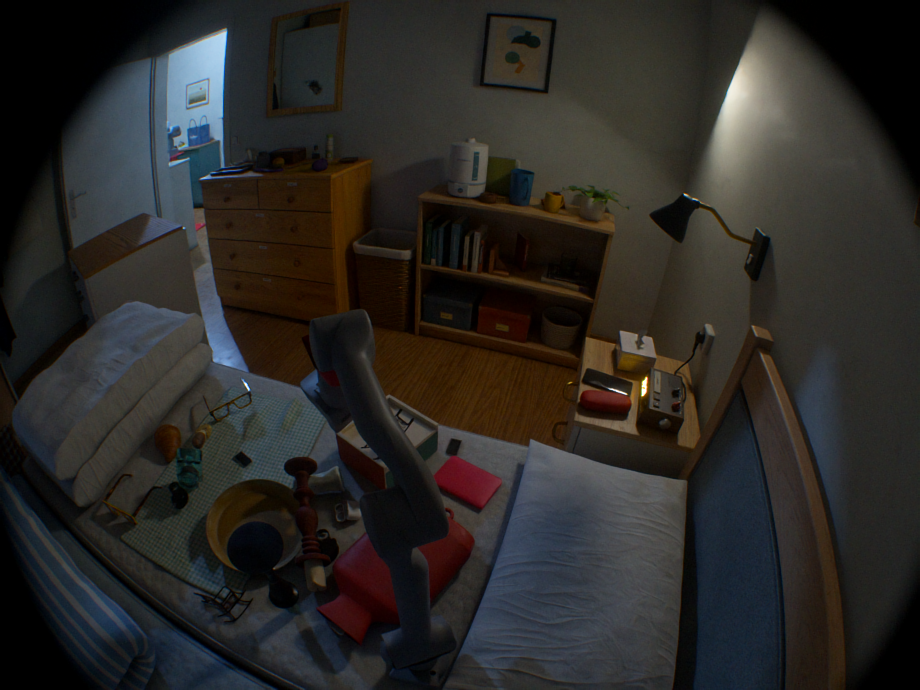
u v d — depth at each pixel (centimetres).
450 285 250.5
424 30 172.5
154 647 56.8
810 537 46.2
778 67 71.2
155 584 71.7
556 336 235.5
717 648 59.6
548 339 239.4
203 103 396.5
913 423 33.1
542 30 160.0
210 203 217.6
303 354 232.8
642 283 231.5
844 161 50.1
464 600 82.1
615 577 75.8
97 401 82.5
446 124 205.8
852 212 50.2
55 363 90.1
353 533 91.7
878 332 43.7
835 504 48.4
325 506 96.3
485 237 216.5
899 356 37.9
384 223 250.7
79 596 49.2
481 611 75.4
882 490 37.3
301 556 78.4
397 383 220.4
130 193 239.6
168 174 274.8
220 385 123.8
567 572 76.8
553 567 77.8
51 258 190.2
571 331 232.7
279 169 201.8
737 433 83.2
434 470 107.8
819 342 62.9
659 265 222.3
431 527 41.7
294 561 84.2
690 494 102.8
